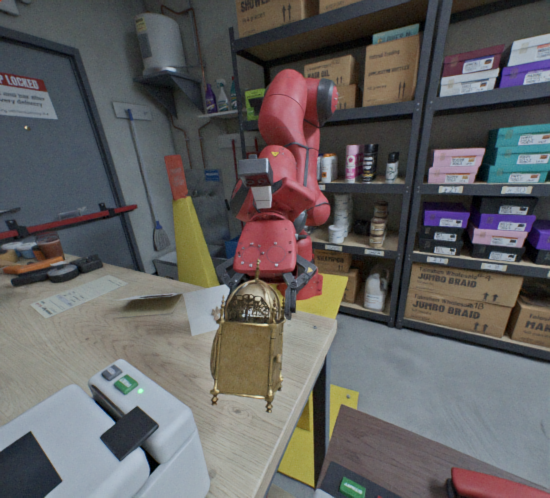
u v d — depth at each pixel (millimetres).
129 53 2321
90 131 2161
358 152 1712
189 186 2947
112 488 211
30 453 236
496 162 1339
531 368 1527
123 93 2311
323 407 687
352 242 1890
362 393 1420
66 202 2071
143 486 240
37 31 1795
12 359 561
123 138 2354
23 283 886
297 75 621
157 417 266
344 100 1587
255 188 386
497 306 1564
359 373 1545
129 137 2400
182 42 2355
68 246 2119
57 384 490
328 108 702
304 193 412
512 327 1602
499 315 1577
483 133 1647
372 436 511
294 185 402
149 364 521
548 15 1382
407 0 1250
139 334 611
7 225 1795
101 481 212
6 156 1758
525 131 1257
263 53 1896
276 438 375
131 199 2488
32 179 1881
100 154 2240
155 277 894
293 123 598
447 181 1461
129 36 2308
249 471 339
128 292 804
